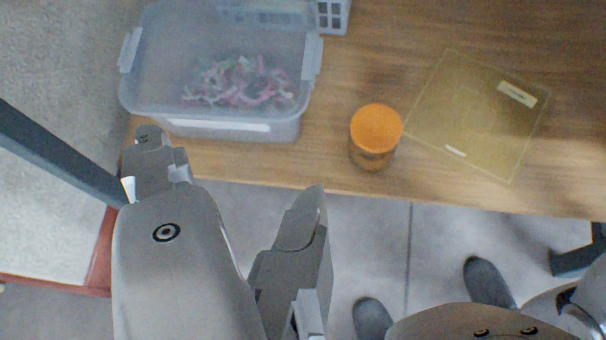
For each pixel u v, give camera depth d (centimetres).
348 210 91.6
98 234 83.4
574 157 70.8
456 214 89.0
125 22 85.2
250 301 11.9
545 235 85.7
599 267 41.6
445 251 86.5
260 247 90.5
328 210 92.0
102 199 74.6
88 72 75.5
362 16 85.3
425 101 77.0
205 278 11.4
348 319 83.7
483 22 82.1
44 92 65.4
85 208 78.7
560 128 72.8
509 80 76.9
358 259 87.7
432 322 26.6
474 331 22.4
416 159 73.4
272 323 12.6
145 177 16.2
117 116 86.1
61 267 73.6
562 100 74.7
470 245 86.5
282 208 93.2
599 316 43.6
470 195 70.2
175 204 13.7
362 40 83.2
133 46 68.6
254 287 14.1
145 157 18.0
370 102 78.2
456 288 83.8
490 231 87.1
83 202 78.0
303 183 73.8
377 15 85.0
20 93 60.7
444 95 77.1
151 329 10.4
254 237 91.4
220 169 76.2
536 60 78.0
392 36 82.9
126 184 16.6
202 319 10.6
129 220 13.3
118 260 11.9
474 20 82.4
